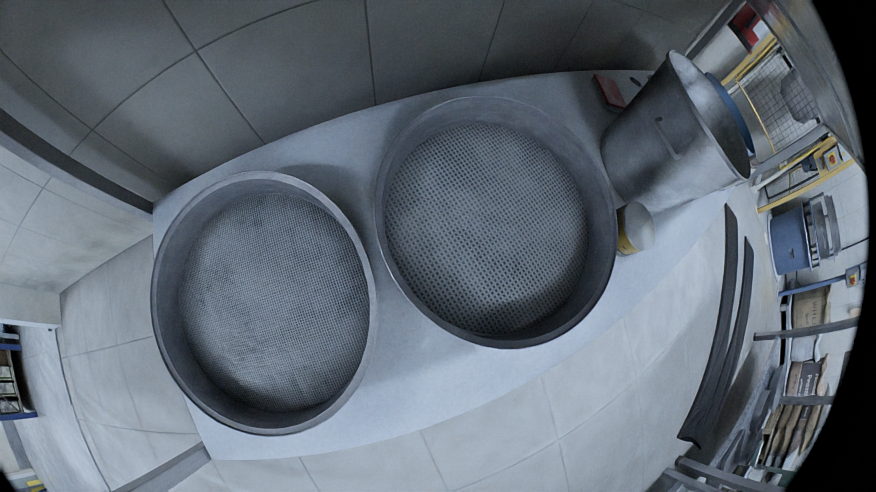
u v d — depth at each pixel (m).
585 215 0.433
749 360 0.400
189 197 0.443
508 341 0.318
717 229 0.599
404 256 0.412
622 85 0.554
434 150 0.463
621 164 0.413
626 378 0.480
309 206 0.433
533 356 0.370
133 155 0.329
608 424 0.444
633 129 0.359
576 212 0.434
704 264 0.560
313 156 0.464
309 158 0.463
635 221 0.366
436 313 0.388
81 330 0.469
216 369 0.351
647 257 0.413
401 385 0.361
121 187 0.344
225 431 0.321
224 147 0.454
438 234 0.421
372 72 0.437
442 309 0.390
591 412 0.461
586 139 0.486
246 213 0.429
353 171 0.455
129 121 0.267
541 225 0.427
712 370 0.427
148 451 0.378
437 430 0.469
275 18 0.266
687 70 0.269
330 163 0.460
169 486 0.168
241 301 0.387
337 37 0.339
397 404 0.352
